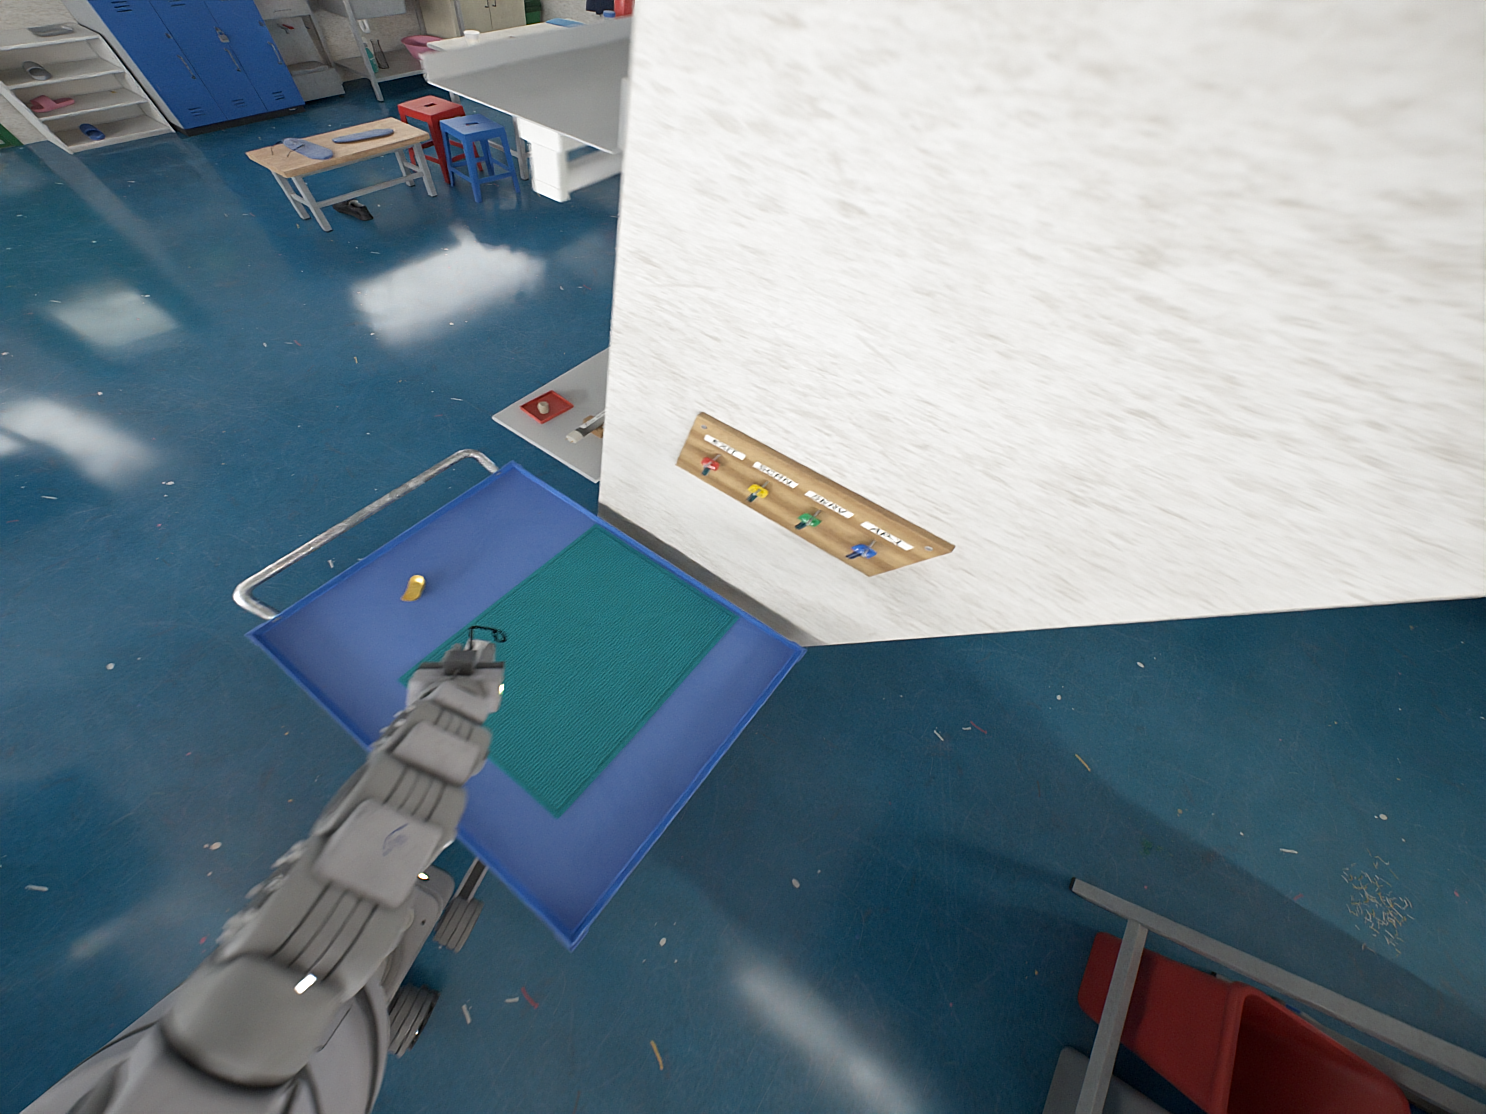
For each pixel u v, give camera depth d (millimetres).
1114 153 210
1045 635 1765
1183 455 290
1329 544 281
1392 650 1825
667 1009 1162
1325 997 888
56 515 1768
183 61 3115
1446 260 182
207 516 1806
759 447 537
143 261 2628
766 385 463
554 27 3272
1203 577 347
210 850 1270
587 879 740
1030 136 222
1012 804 1454
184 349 2280
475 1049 1106
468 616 954
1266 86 175
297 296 2551
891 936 1265
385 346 2383
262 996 269
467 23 4156
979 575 498
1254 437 262
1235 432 265
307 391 2185
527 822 775
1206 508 307
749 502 650
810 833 1379
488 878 1276
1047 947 1274
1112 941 1253
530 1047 1113
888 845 1376
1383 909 1370
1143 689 1677
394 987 900
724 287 399
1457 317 190
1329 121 173
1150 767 1538
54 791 1317
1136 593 394
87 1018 1093
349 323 2459
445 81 403
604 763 826
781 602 921
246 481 1901
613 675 907
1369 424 230
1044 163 226
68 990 1114
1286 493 274
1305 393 235
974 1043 1165
